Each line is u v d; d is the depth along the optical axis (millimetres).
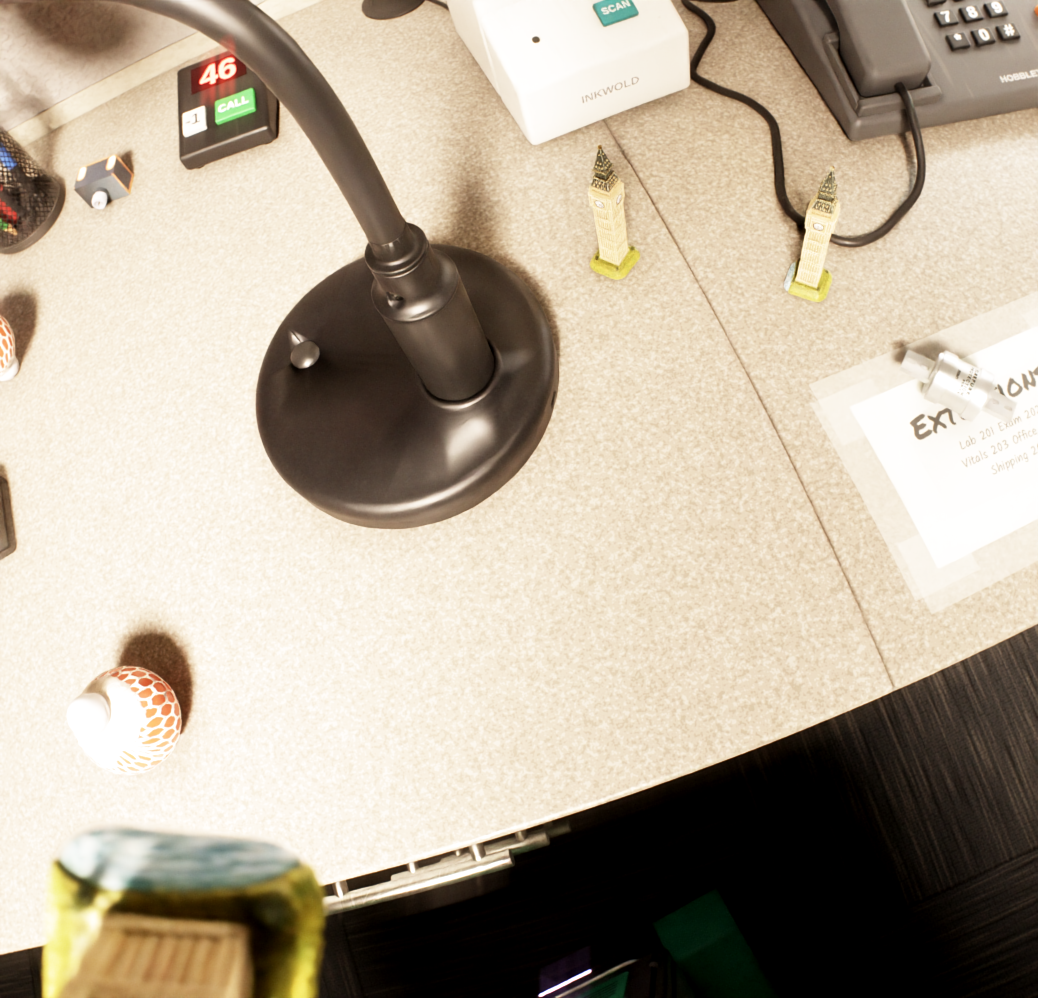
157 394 500
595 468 421
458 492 406
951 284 418
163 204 570
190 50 638
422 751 385
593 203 411
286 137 568
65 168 621
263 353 493
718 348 432
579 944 973
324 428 432
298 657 415
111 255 562
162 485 473
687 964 813
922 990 858
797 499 393
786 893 945
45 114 637
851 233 443
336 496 416
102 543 467
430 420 421
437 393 412
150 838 62
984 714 970
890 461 389
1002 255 418
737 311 438
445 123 538
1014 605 350
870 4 415
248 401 482
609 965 799
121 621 445
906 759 974
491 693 389
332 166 266
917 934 886
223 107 554
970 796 936
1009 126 450
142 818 398
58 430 509
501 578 409
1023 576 354
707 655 375
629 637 386
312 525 442
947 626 355
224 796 395
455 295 346
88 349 530
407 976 996
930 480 381
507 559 412
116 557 461
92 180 564
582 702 379
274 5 626
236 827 387
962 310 411
